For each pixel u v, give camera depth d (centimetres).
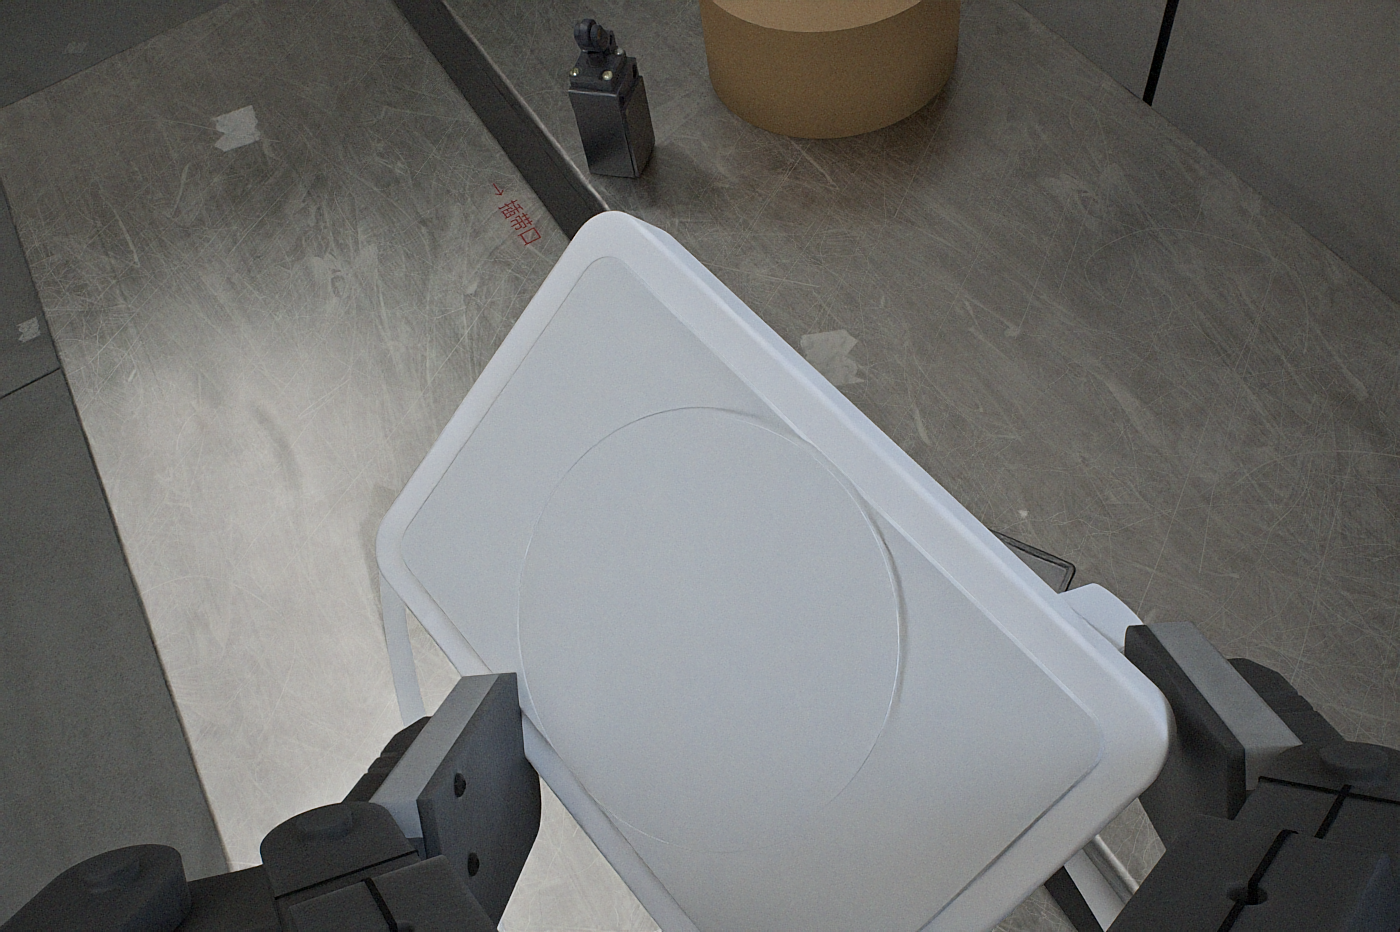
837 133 66.3
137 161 74.9
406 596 16.3
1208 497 51.9
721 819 13.8
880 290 60.5
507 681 14.8
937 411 56.3
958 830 12.4
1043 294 58.9
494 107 75.1
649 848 14.3
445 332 63.5
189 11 215.3
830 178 65.1
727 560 13.7
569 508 14.8
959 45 69.0
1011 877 12.2
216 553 58.4
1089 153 63.2
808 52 62.0
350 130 73.2
